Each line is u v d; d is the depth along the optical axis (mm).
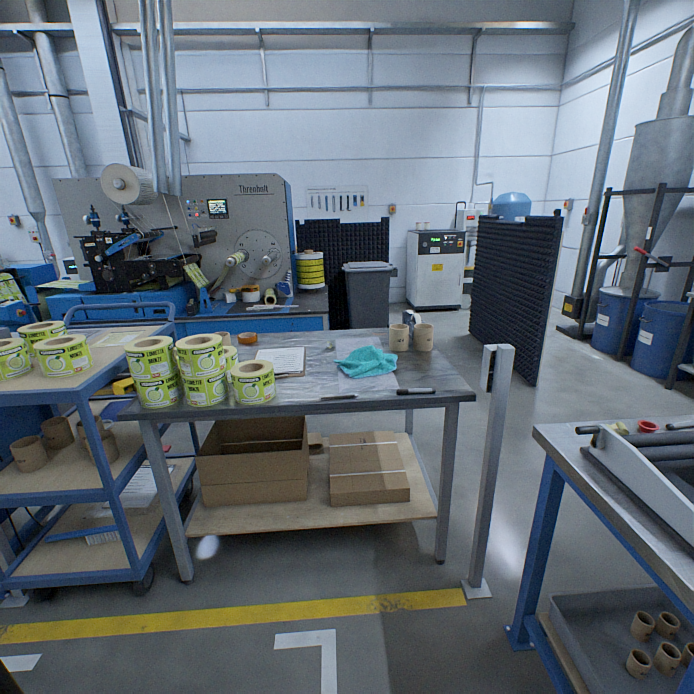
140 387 1199
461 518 1826
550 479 1035
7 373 1198
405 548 1673
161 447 1325
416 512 1572
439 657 1262
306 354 1647
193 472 1920
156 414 1200
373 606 1431
